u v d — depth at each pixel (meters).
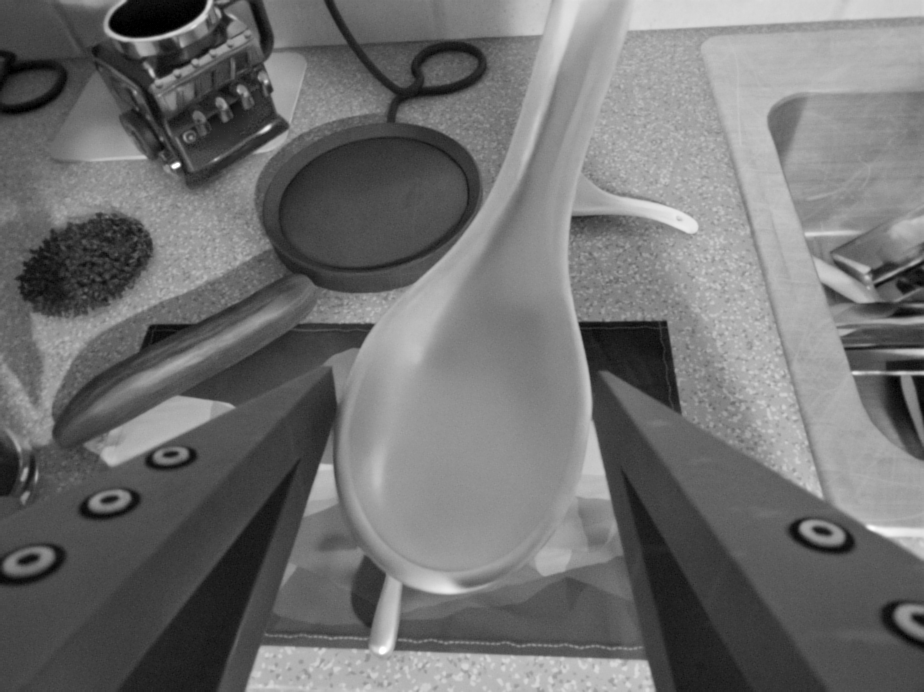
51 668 0.052
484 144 0.603
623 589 0.372
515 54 0.681
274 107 0.613
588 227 0.534
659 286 0.494
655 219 0.517
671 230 0.525
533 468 0.126
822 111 0.619
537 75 0.132
